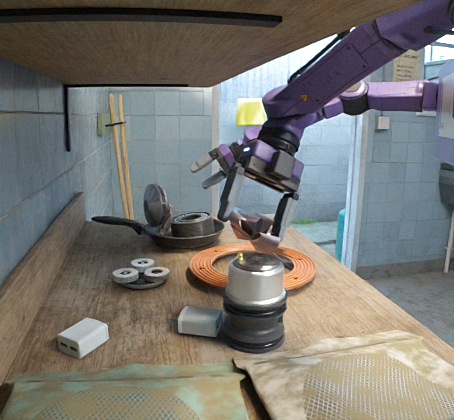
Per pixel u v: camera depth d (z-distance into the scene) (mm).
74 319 587
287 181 608
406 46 435
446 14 390
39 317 587
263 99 637
